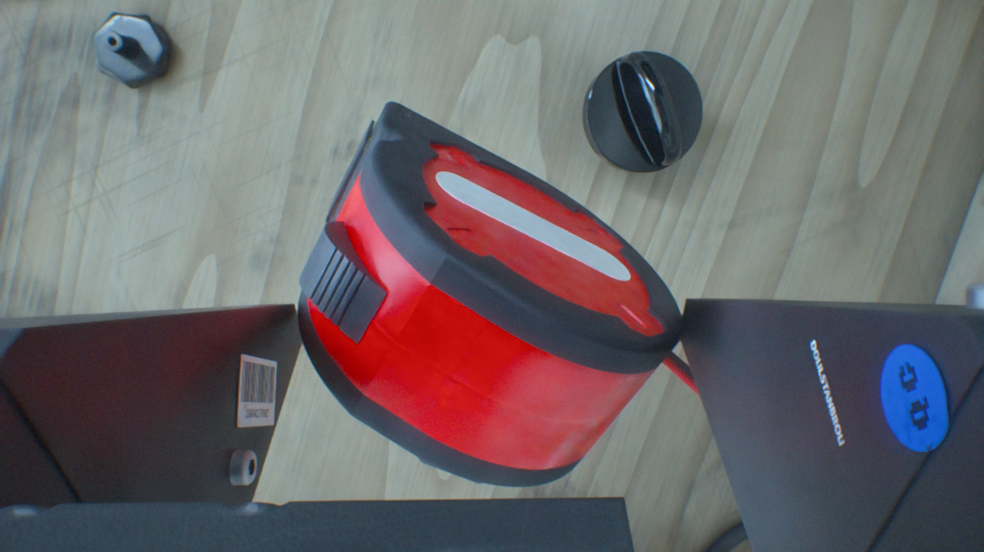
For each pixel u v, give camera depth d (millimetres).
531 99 377
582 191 387
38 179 363
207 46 360
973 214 400
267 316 134
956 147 401
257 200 373
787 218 398
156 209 369
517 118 378
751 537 116
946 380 66
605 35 376
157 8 356
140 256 372
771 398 107
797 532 98
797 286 404
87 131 361
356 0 363
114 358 80
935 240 407
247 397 122
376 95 371
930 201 404
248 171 371
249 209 373
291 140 370
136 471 84
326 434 394
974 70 395
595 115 340
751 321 115
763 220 397
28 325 69
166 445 92
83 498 73
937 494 68
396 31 367
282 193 374
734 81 385
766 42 383
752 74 385
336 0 362
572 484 410
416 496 403
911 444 71
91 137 362
